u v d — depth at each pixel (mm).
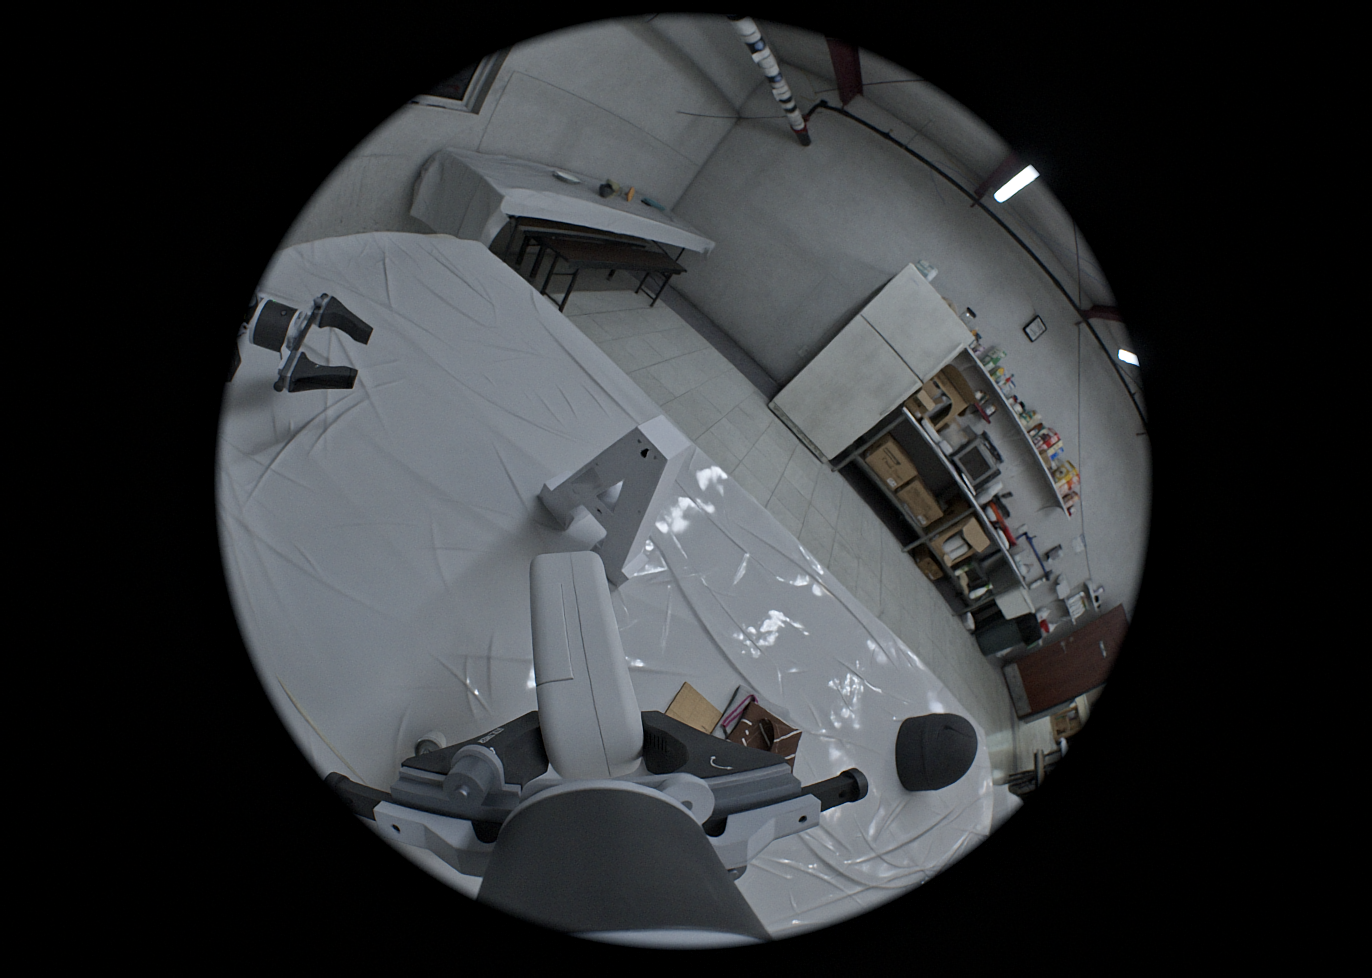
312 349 343
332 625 231
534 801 57
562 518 458
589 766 124
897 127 1876
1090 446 2191
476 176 1092
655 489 348
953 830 470
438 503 379
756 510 718
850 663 633
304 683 181
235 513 190
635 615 452
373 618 265
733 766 97
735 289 3420
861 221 2537
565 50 1006
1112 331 1596
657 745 134
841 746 492
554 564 196
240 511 196
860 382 2573
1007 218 1818
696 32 1290
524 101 1203
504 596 368
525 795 63
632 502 373
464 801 59
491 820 62
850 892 297
